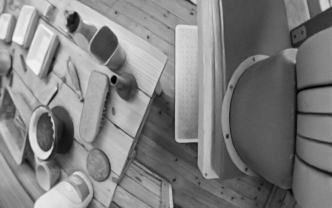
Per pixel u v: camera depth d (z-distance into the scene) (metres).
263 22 0.227
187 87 0.953
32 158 0.376
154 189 0.914
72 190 0.300
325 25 0.168
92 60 0.396
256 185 1.163
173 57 1.134
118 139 0.398
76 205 0.289
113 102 0.399
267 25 0.228
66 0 0.391
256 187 1.163
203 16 0.261
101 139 0.395
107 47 0.370
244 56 0.224
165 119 1.125
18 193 0.255
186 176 1.128
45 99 0.384
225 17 0.223
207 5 0.262
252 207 1.160
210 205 1.137
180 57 0.952
